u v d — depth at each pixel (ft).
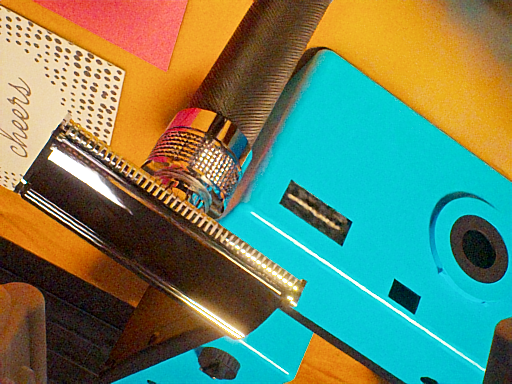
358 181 0.749
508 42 0.713
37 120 1.107
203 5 0.826
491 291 0.758
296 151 0.732
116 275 1.388
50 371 8.158
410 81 0.793
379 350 0.777
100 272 1.404
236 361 0.923
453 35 0.731
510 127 0.786
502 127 0.790
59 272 7.984
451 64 0.757
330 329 0.784
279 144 0.728
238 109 0.493
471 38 0.726
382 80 0.806
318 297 0.748
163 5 0.843
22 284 0.205
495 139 0.806
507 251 0.785
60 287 8.257
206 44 0.868
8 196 1.325
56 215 0.443
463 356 0.730
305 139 0.741
